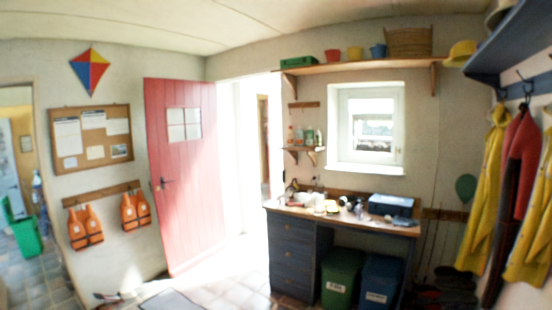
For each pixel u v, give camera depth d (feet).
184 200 7.384
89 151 5.137
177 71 7.311
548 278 1.314
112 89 5.533
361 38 5.187
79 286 4.792
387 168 5.874
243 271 7.580
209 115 8.034
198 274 7.345
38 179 9.318
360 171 5.780
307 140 6.292
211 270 7.618
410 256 4.130
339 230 6.475
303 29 5.894
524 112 2.042
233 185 9.830
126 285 6.079
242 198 10.172
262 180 18.825
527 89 2.097
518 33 1.443
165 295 6.119
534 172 1.909
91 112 5.078
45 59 3.825
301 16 5.017
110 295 5.475
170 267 6.937
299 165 6.845
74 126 4.727
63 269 5.411
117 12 3.686
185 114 7.170
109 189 5.666
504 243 2.268
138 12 3.923
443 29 4.053
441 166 4.703
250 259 8.320
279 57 6.554
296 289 5.923
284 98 6.721
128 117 6.009
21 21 2.585
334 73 5.771
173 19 4.614
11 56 3.077
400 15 4.441
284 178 7.157
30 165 11.131
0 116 8.997
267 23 5.432
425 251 5.156
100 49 5.016
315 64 5.153
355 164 6.559
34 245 6.936
